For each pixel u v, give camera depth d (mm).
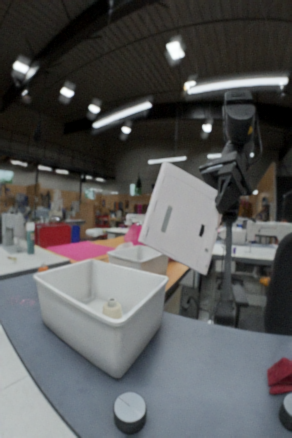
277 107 5990
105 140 18002
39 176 12250
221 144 12390
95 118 11790
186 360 374
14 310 483
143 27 4314
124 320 301
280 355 327
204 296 2546
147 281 559
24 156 9295
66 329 386
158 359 381
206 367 346
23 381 236
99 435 198
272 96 5599
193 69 5854
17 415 171
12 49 4755
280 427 169
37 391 228
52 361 330
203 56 5025
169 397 278
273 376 258
